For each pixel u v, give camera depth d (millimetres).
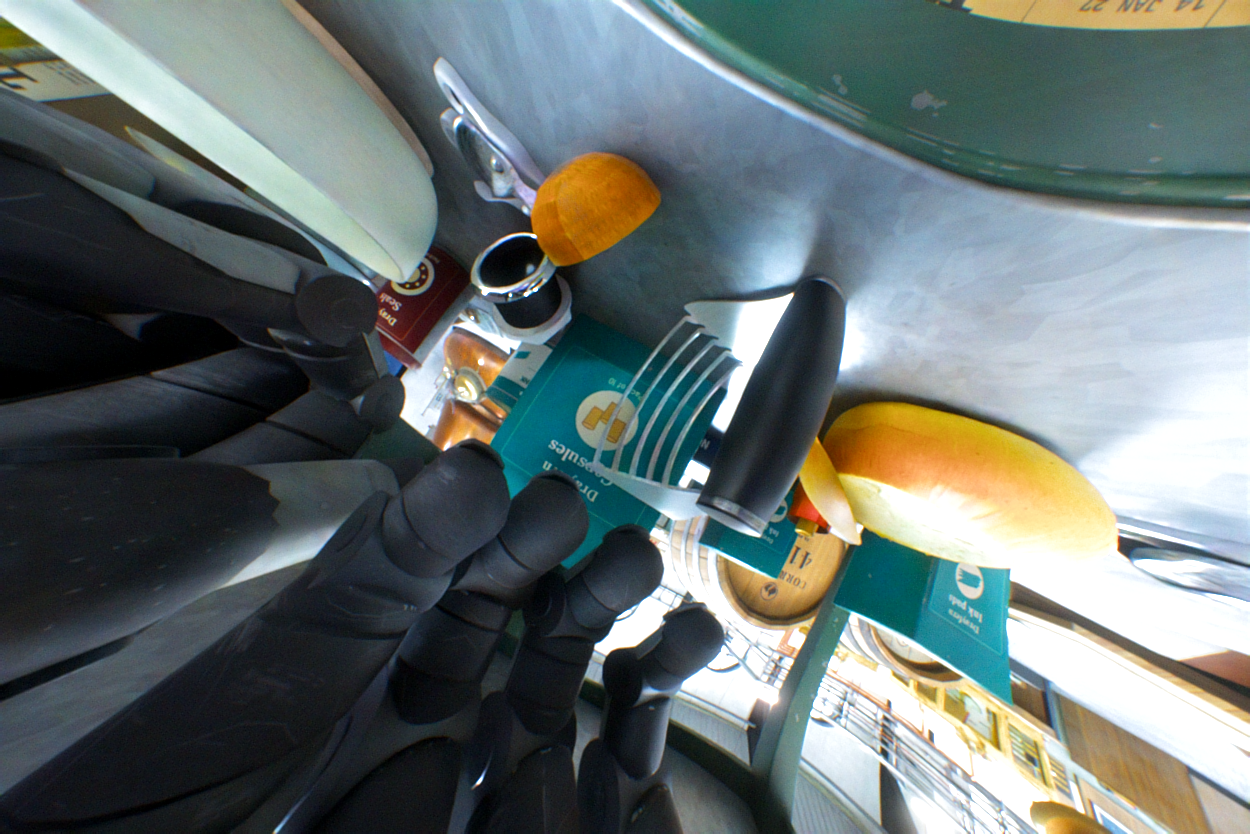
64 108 327
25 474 65
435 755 75
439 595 77
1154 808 5484
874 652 744
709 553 734
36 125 83
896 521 191
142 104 179
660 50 93
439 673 80
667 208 149
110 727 55
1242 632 221
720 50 88
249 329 109
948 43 92
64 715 229
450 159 183
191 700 55
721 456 119
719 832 340
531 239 210
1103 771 5707
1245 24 308
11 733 224
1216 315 97
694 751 401
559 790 83
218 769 54
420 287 295
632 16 92
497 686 339
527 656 98
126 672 246
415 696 77
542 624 103
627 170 115
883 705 5584
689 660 94
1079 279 95
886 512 191
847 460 180
